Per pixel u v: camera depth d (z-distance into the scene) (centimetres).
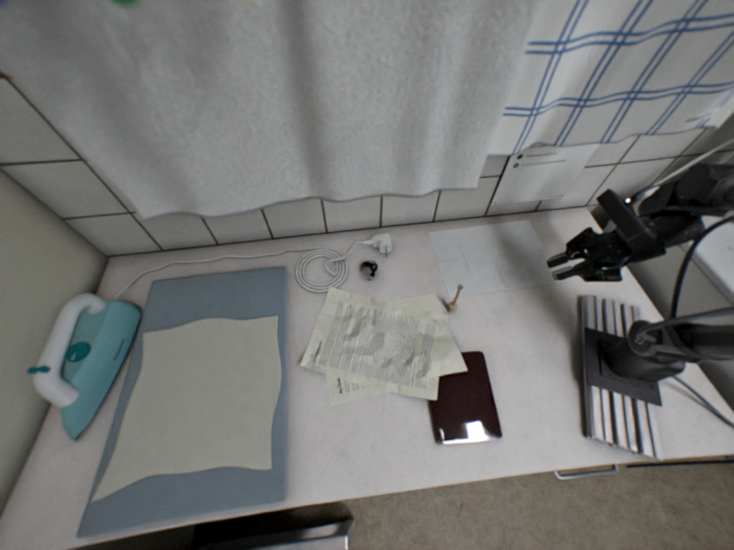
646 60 39.2
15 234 68.3
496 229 93.4
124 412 66.4
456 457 63.3
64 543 58.3
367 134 30.7
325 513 132.3
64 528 59.4
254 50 24.6
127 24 22.2
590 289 82.4
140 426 64.9
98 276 88.2
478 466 62.4
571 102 42.1
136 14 22.0
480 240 91.4
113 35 22.3
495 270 86.0
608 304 76.7
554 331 76.6
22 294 68.3
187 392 68.1
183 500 58.3
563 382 70.4
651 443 61.9
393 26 24.2
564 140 46.4
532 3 23.9
